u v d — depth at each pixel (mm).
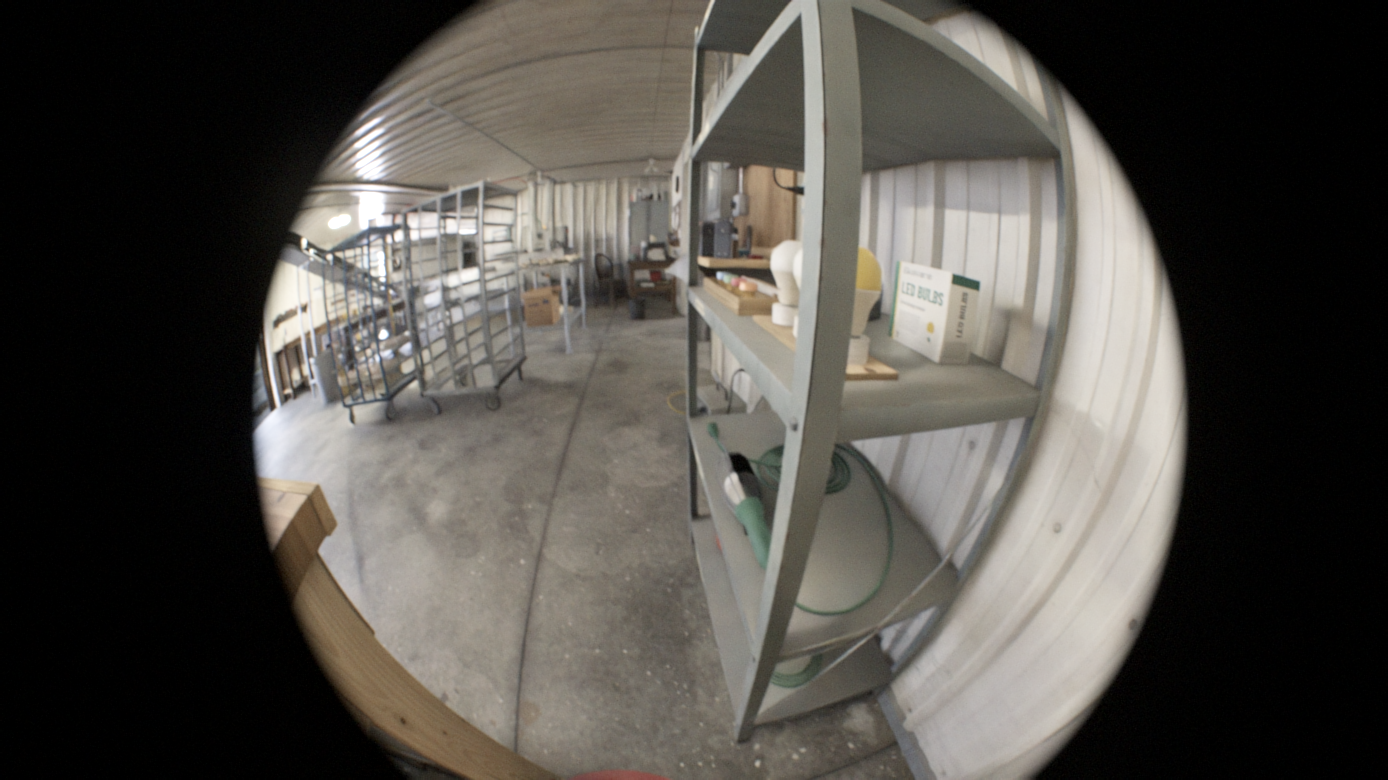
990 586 451
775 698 646
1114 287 204
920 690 578
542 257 4770
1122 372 215
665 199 6350
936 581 518
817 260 218
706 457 879
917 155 467
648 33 1247
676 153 4529
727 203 1737
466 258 9567
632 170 5544
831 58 149
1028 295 358
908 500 710
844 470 823
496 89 1486
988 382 355
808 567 576
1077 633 237
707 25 477
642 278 5570
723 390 1722
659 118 2948
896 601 494
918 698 577
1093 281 239
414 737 144
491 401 2153
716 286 710
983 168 377
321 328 2953
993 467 474
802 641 446
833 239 210
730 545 625
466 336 1906
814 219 213
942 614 528
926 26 128
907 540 618
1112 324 222
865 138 456
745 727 578
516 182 4800
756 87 323
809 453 277
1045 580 320
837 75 156
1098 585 224
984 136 278
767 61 249
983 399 306
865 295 308
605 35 1192
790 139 538
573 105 2251
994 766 261
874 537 633
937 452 621
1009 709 313
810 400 257
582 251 6436
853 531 652
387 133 1199
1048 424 357
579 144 3489
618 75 1804
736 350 455
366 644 148
